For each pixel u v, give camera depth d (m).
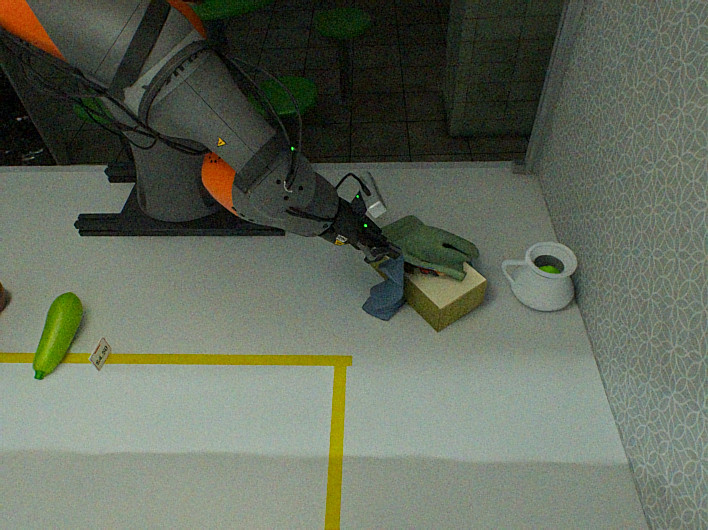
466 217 1.228
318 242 1.192
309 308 1.066
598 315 0.947
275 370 0.972
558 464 0.835
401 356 0.981
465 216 1.231
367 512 0.798
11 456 0.880
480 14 2.211
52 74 3.300
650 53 0.765
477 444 0.862
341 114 2.857
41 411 0.934
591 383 0.928
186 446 0.880
